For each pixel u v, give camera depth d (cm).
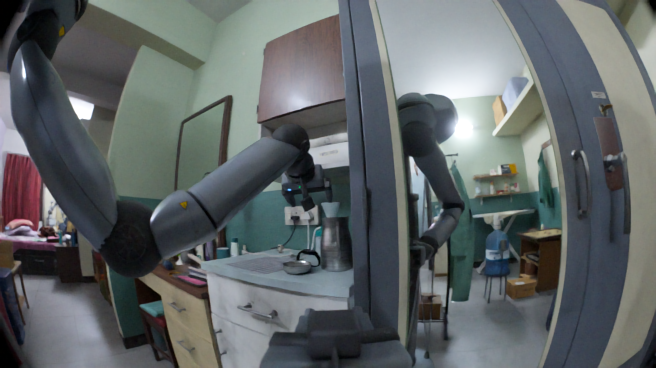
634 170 13.7
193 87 165.0
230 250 121.2
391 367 10.1
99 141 200.6
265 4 140.7
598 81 18.3
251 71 131.4
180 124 160.7
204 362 65.6
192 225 23.4
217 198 26.8
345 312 14.0
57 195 10.4
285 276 54.0
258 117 94.6
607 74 16.4
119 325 85.8
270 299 53.5
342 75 79.5
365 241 36.3
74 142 12.1
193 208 23.8
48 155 8.9
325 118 95.1
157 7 102.7
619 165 14.8
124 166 112.5
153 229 19.5
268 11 136.7
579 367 13.4
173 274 81.9
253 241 114.1
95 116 189.0
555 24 22.3
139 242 17.6
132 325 94.9
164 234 20.5
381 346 12.1
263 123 95.7
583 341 15.3
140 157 125.5
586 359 13.1
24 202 142.0
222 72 146.9
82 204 12.7
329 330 11.4
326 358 11.0
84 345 55.6
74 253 148.1
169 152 150.8
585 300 17.6
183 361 73.7
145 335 101.6
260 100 95.6
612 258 15.8
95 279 167.7
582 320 16.8
